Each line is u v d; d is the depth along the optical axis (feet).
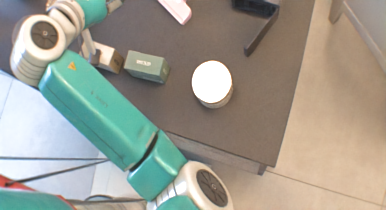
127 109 1.656
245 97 2.455
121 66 2.626
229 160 4.659
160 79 2.455
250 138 2.396
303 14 2.515
